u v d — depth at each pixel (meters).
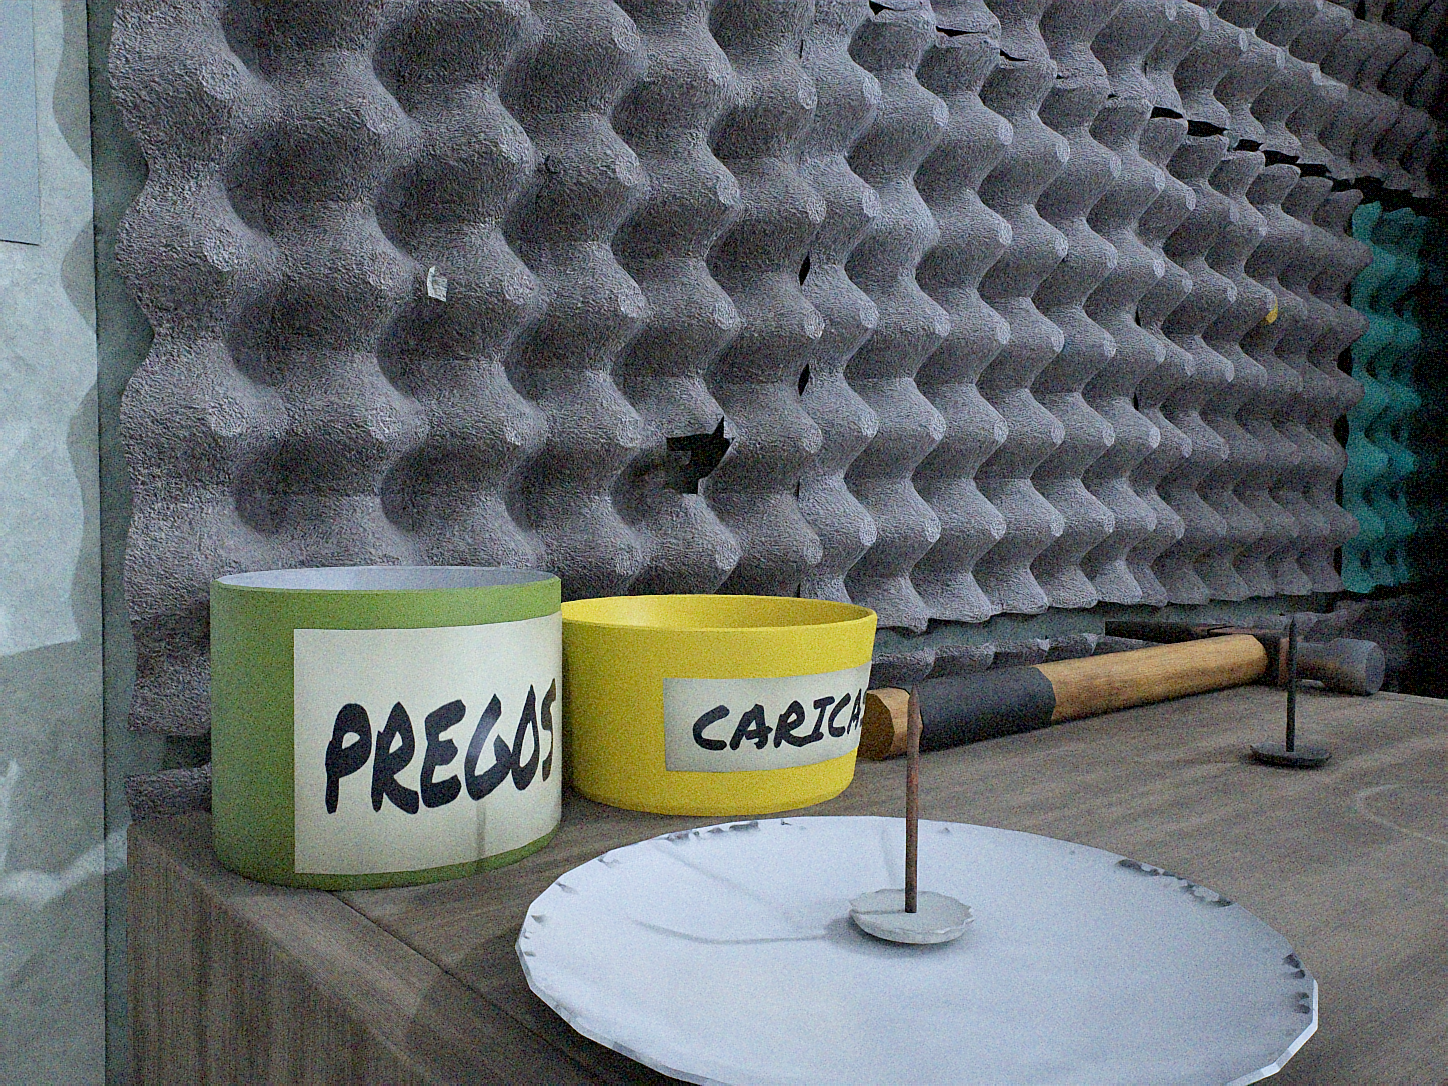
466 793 0.284
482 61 0.427
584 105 0.461
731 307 0.488
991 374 0.650
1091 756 0.424
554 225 0.465
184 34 0.358
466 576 0.359
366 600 0.274
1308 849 0.317
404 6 0.408
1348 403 0.882
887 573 0.591
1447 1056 0.202
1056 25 0.671
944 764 0.409
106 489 0.380
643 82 0.481
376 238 0.394
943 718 0.423
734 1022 0.203
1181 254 0.766
